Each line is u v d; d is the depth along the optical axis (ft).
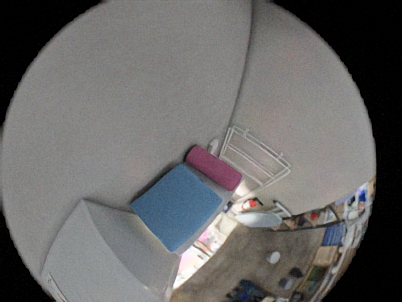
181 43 0.497
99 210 0.815
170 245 1.039
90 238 0.537
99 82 0.372
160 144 1.182
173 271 0.866
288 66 0.768
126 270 0.459
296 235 5.342
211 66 0.892
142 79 0.562
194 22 0.353
